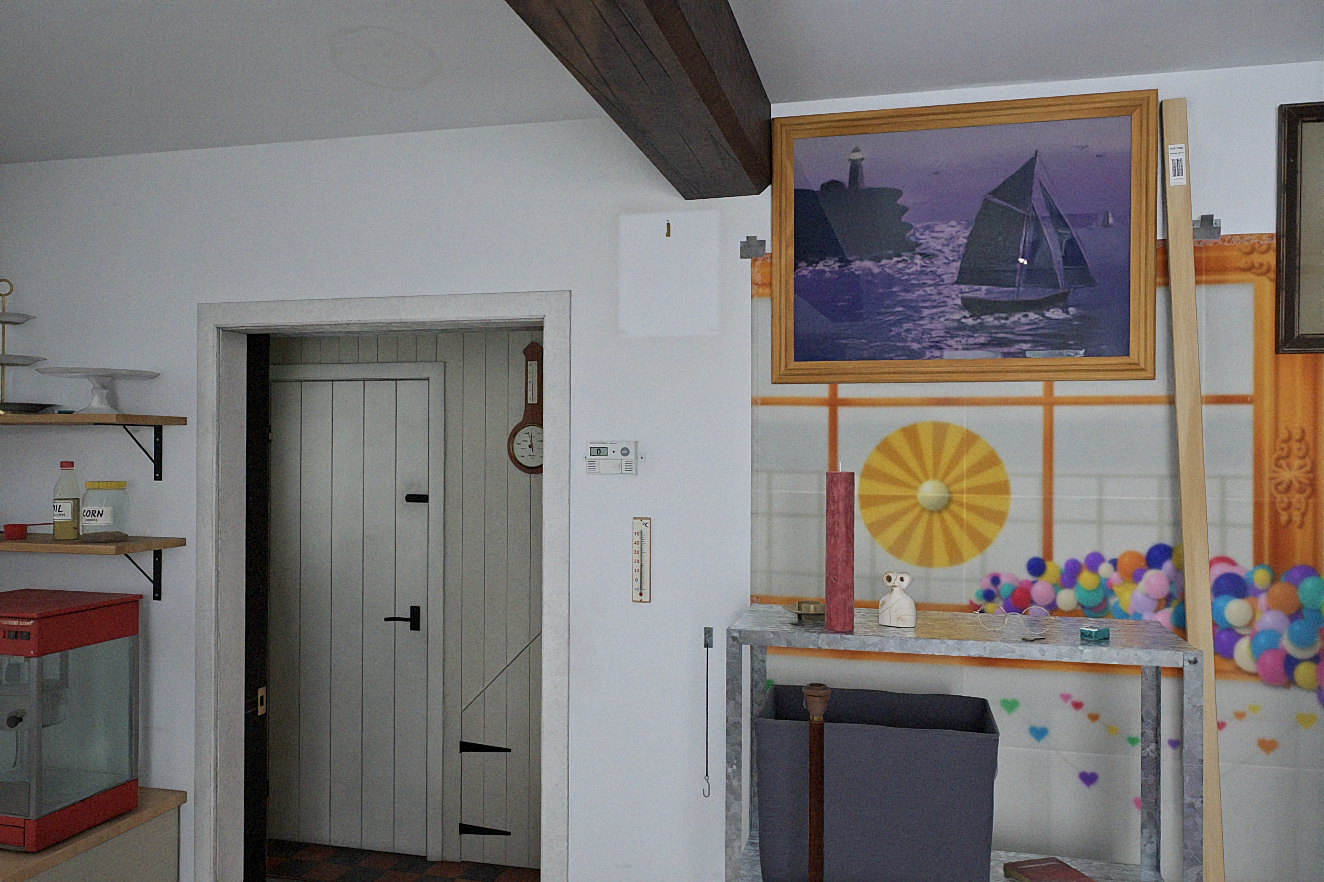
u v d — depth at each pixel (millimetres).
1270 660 2046
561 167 2421
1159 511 2098
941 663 2202
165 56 2036
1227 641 2065
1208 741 1955
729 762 1739
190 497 2670
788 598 2284
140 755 2704
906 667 2220
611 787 2384
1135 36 1915
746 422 2310
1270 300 2048
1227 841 2064
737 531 2314
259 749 2811
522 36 1929
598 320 2397
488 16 1841
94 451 2744
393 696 4233
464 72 2115
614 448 2353
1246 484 2058
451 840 4168
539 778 4076
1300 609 2033
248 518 2760
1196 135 2084
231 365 2689
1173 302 2032
